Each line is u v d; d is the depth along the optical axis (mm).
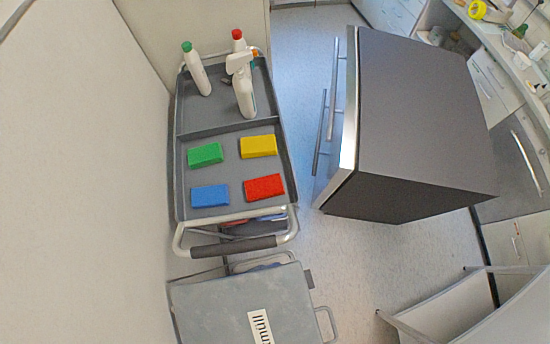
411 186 668
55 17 296
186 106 827
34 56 255
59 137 319
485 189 593
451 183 609
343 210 1214
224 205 670
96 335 269
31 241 217
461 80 781
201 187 669
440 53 846
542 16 729
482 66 995
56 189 294
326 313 1194
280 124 750
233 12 701
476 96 747
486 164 627
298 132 1681
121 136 547
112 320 325
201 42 788
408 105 727
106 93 494
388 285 1235
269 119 746
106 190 442
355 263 1307
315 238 1383
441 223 1364
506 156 972
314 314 471
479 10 873
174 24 680
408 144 668
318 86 1849
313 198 1251
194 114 811
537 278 560
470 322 893
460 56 845
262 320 468
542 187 739
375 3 1843
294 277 508
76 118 373
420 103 731
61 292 240
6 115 203
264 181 670
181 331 455
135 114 645
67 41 342
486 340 440
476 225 1327
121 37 584
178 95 803
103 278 350
